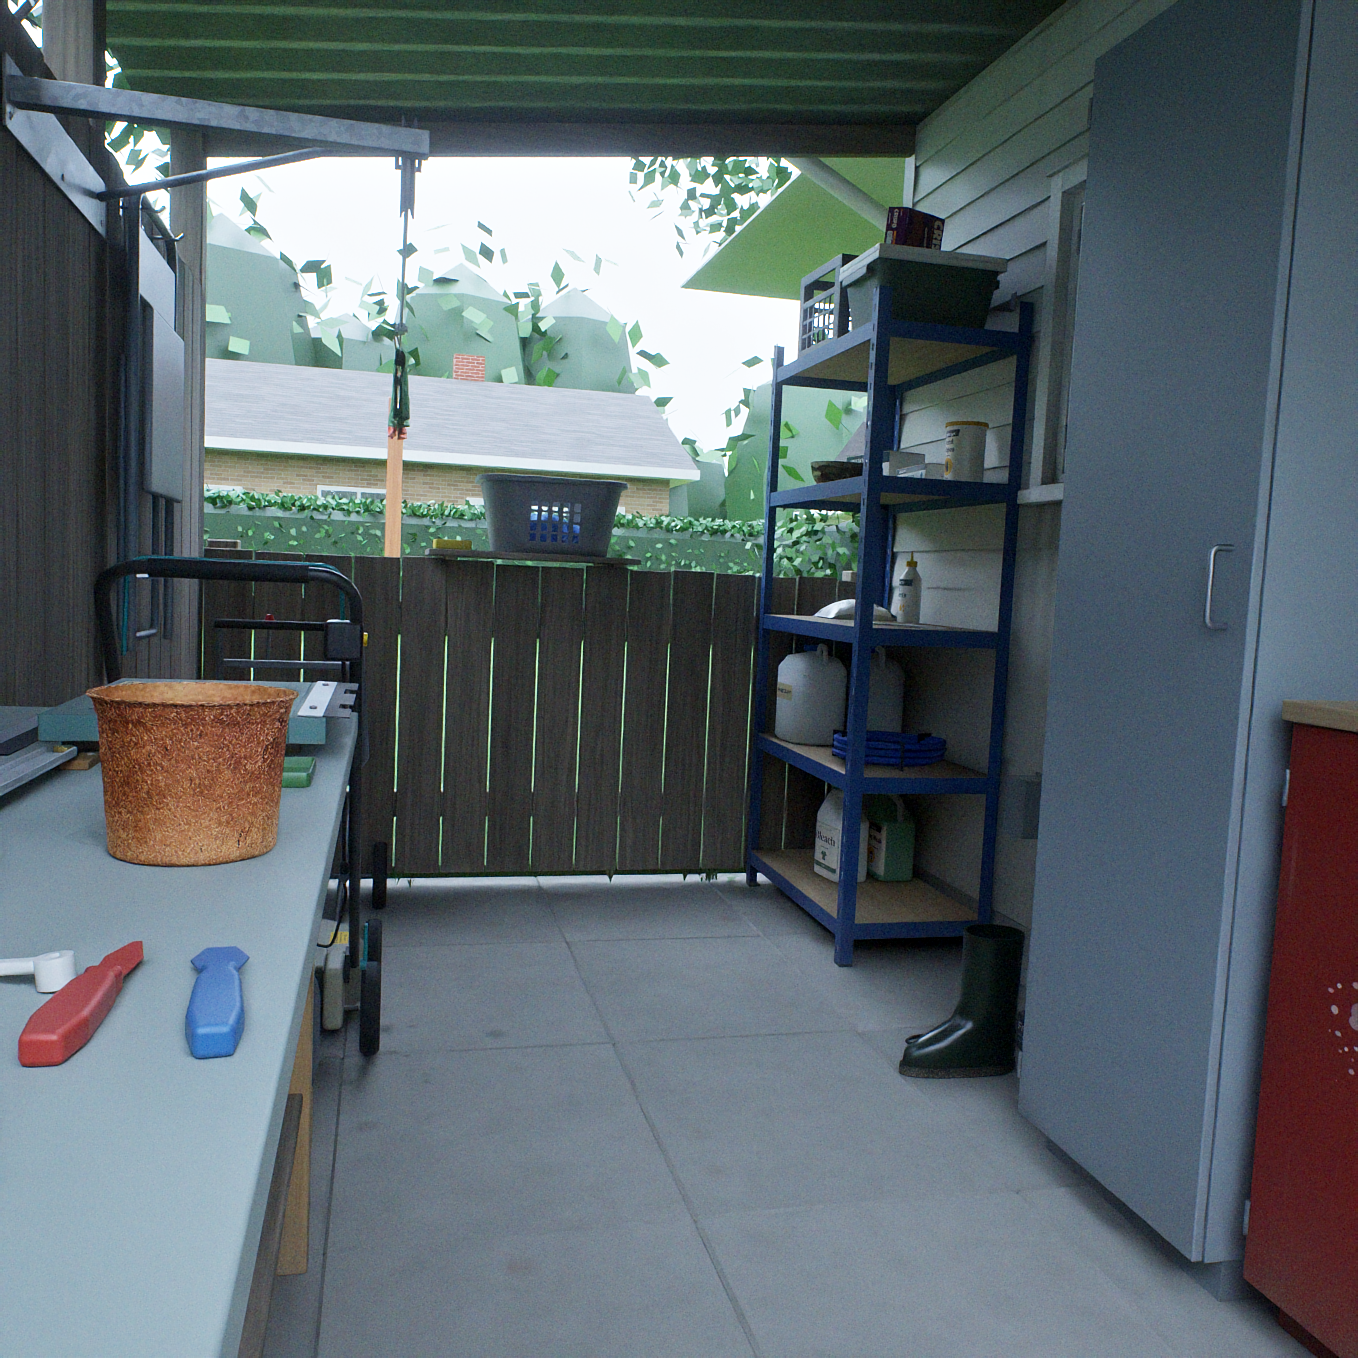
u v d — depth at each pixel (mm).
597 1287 1718
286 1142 1545
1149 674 1852
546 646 3860
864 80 3490
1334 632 1676
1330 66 1589
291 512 16419
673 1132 2209
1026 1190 2063
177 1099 496
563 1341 1593
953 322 3249
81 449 2150
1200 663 1737
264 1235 1331
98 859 876
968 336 3128
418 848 3823
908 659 3909
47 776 1186
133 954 646
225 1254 388
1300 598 1658
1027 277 3219
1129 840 1891
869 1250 1846
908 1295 1734
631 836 3989
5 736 1411
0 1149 448
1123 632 1920
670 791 4007
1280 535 1640
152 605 2744
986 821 3273
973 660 3459
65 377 2034
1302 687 1672
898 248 3162
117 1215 407
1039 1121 2128
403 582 3733
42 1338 342
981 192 3478
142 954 647
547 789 3905
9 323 1732
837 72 3413
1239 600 1660
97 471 2271
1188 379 1778
